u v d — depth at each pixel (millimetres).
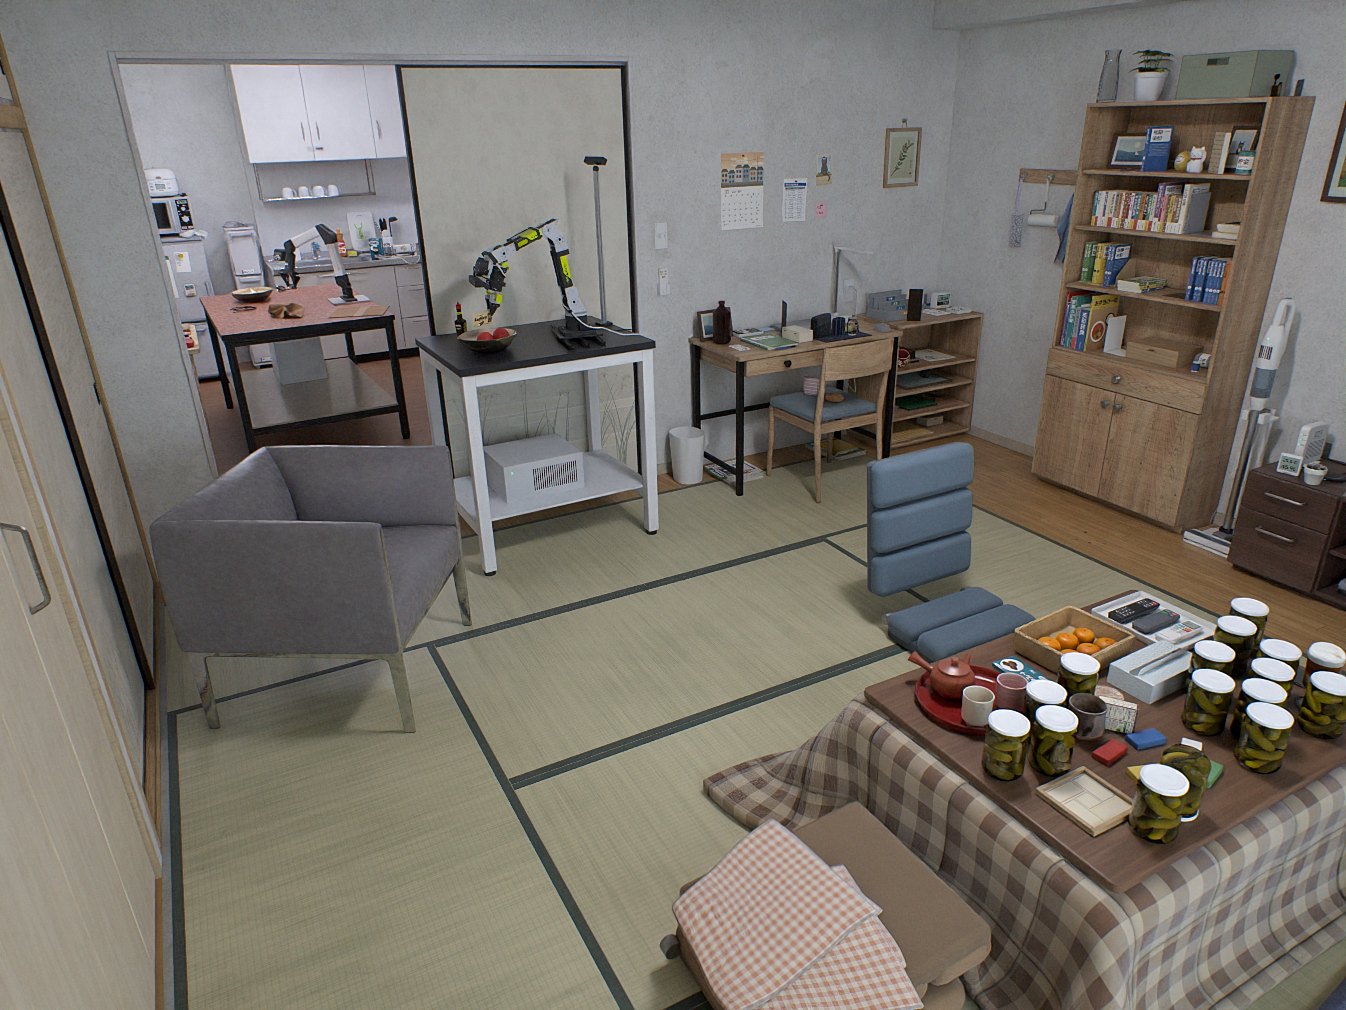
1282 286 3644
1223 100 3430
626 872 2281
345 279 5566
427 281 3952
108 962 1649
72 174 3215
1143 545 3922
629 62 4008
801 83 4452
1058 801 1871
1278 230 3576
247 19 3302
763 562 3858
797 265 4811
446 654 3244
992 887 1928
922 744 2116
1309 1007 1896
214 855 2368
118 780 2116
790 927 1822
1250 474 3518
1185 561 3774
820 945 1780
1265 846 1845
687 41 4108
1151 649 2316
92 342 3419
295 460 3122
